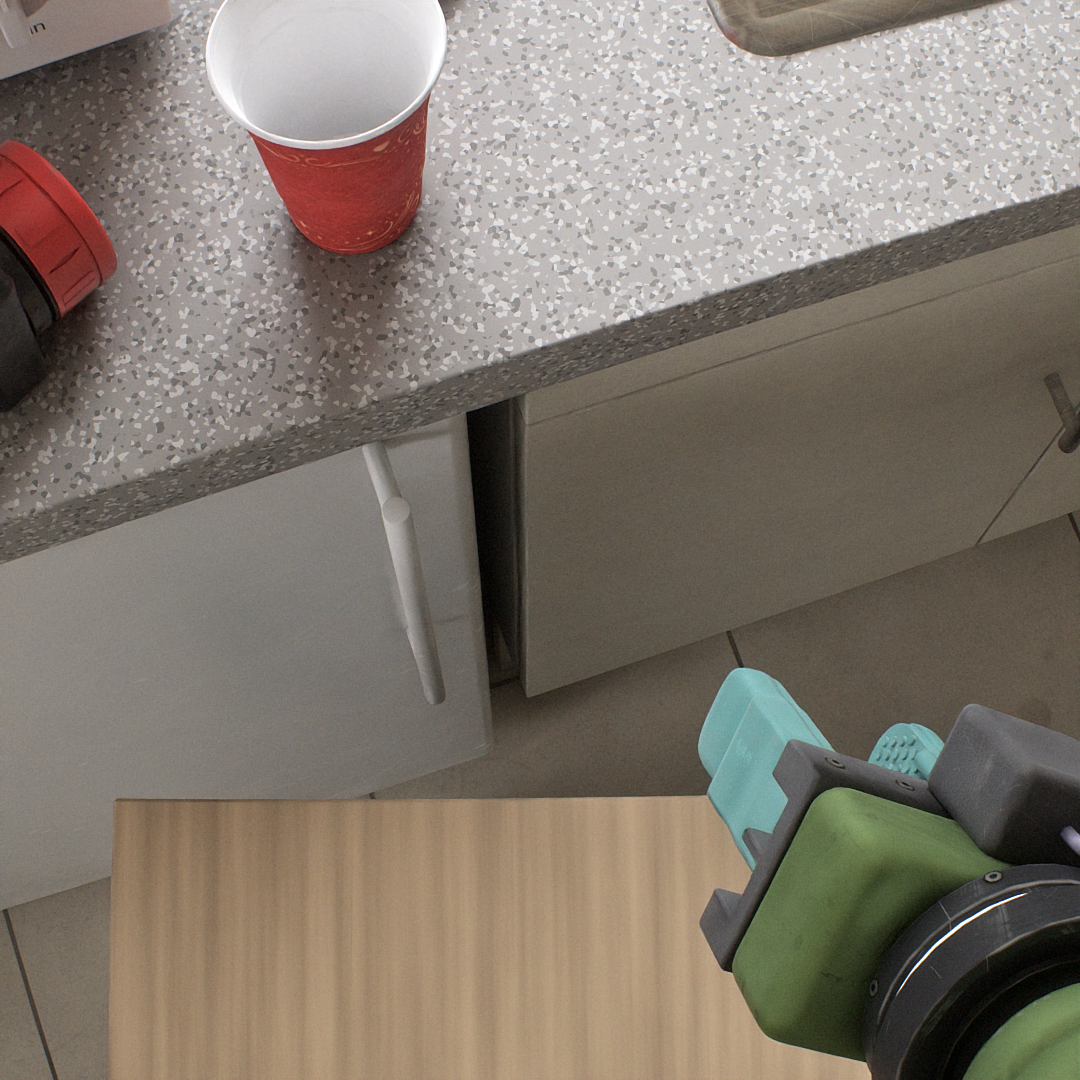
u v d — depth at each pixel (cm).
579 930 72.3
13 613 83.2
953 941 33.7
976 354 99.3
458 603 106.3
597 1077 70.6
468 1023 71.2
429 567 98.1
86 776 115.0
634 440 93.8
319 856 73.2
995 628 159.2
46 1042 148.2
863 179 70.2
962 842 36.8
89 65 71.7
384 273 68.9
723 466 103.0
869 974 35.8
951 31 72.3
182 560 84.4
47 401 67.4
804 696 157.4
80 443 66.9
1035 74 71.7
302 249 69.2
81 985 149.7
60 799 118.4
